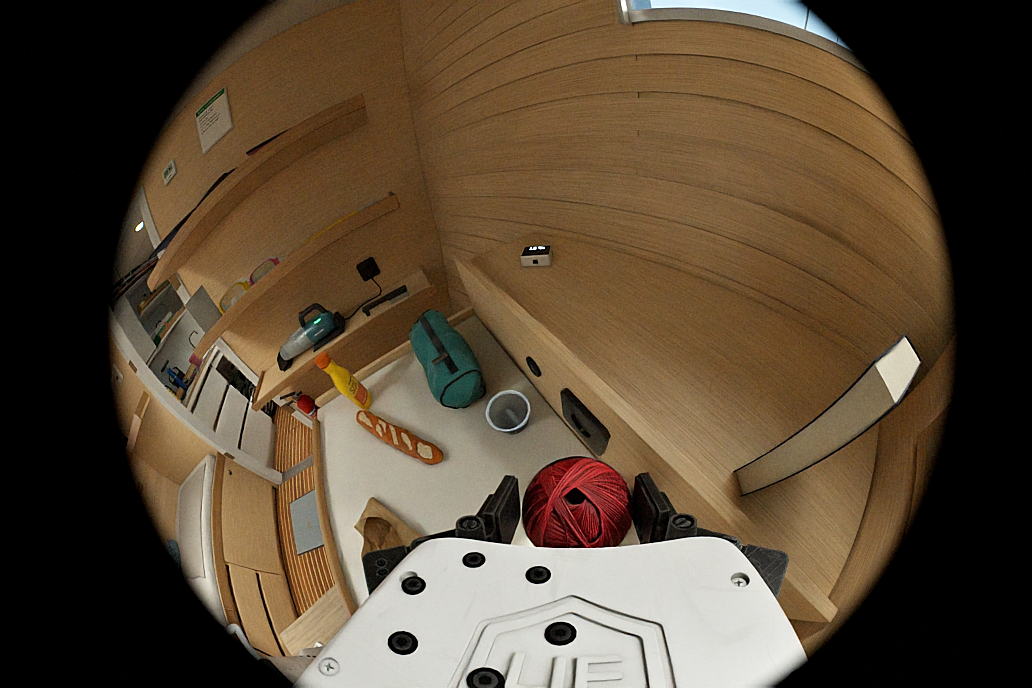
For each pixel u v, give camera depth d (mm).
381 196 730
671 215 352
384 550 61
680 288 360
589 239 499
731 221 279
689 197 308
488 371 495
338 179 592
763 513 123
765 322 277
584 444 362
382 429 397
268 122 281
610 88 264
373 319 758
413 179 764
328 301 803
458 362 386
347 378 413
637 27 154
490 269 488
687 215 328
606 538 87
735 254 302
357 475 353
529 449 369
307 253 507
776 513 116
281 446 1190
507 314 358
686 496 160
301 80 263
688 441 200
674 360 269
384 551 61
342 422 444
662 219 364
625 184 371
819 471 117
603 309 352
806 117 92
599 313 347
